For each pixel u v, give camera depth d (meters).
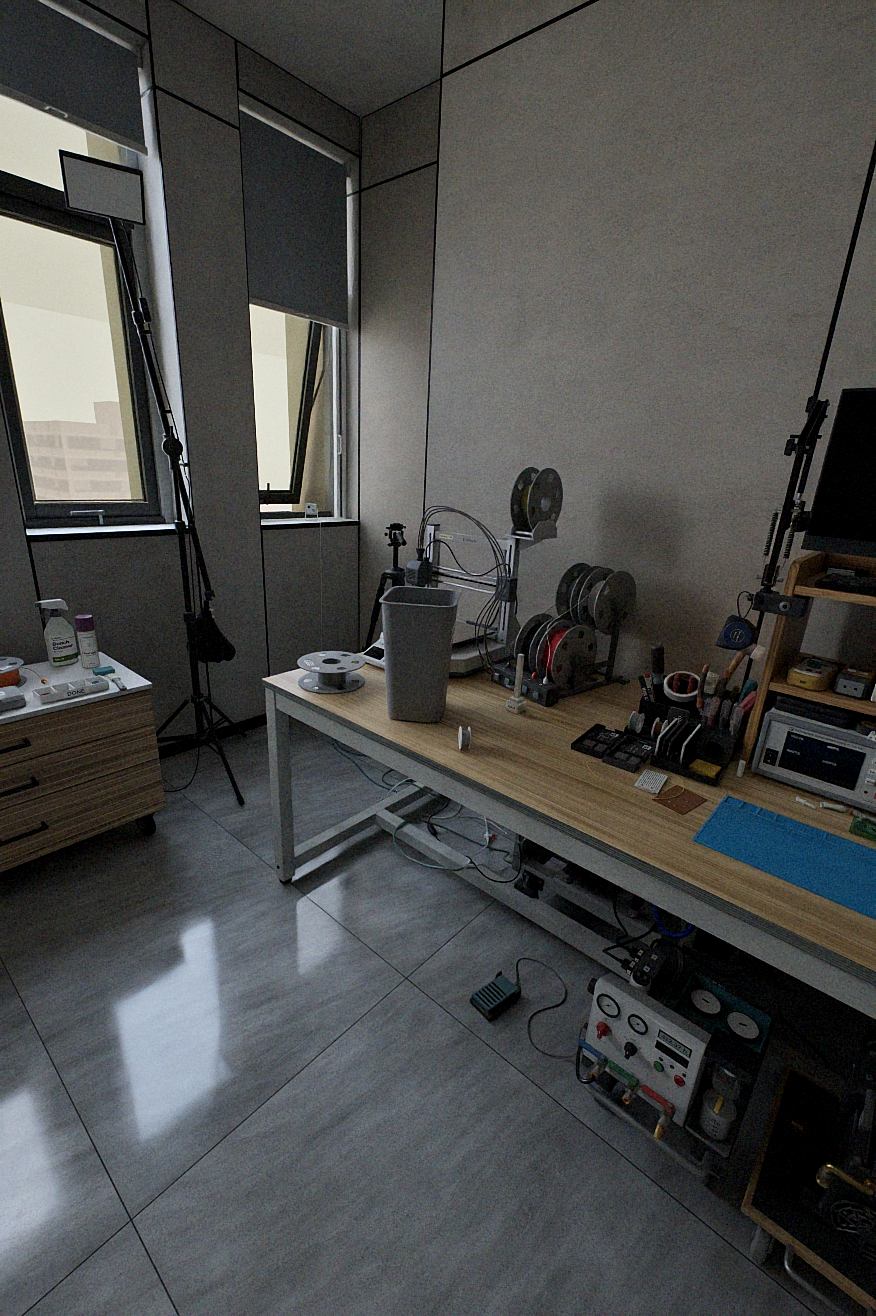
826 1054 1.472
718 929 0.944
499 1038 1.467
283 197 2.554
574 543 1.961
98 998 1.515
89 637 2.025
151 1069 1.348
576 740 1.399
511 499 1.706
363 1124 1.260
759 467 1.553
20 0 1.788
